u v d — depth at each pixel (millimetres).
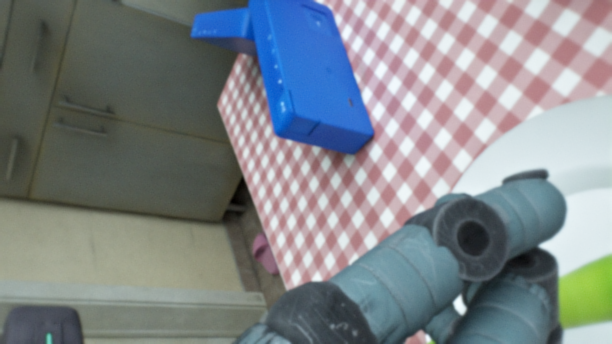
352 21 450
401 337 93
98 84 1648
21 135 1673
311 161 469
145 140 1834
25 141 1691
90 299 1653
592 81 256
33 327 572
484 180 281
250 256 2173
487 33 319
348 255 399
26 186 1797
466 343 98
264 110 572
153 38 1612
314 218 449
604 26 256
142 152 1862
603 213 236
